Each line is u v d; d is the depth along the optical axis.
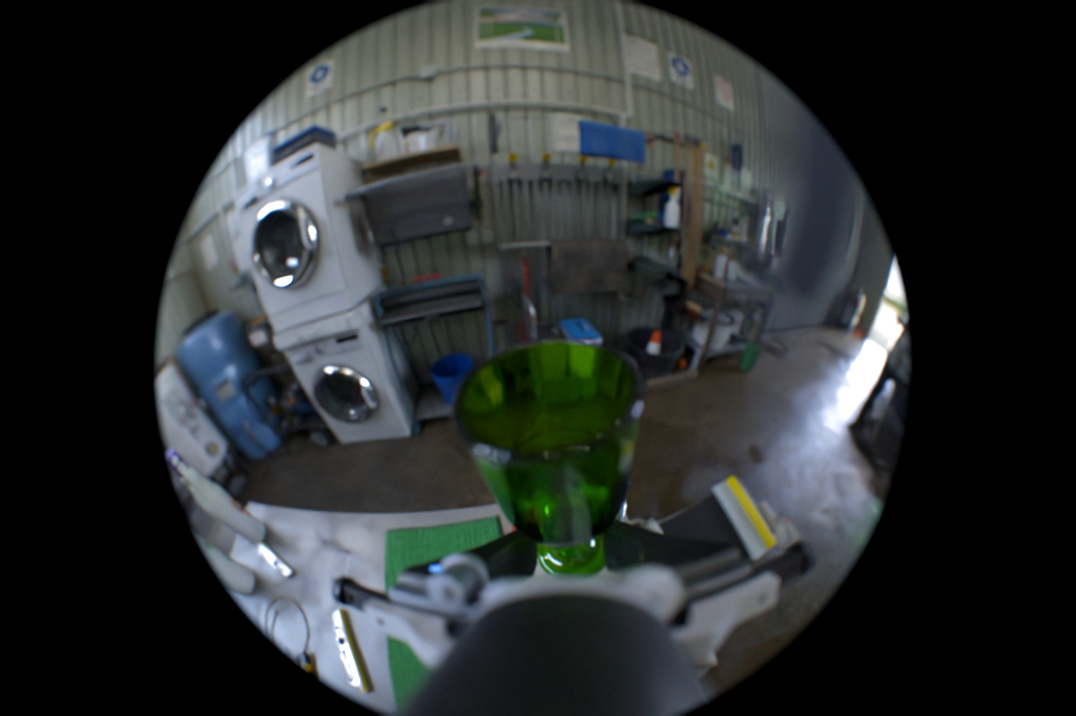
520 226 1.440
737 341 2.013
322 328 0.961
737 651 0.346
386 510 1.082
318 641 0.122
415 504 1.131
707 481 1.109
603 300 1.782
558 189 1.341
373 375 1.223
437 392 1.758
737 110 0.959
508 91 0.912
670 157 1.264
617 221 1.481
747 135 1.102
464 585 0.053
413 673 0.126
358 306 1.073
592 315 1.923
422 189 0.933
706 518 0.572
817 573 0.429
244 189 0.469
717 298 1.591
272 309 0.852
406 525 0.315
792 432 1.220
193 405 0.630
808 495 0.805
